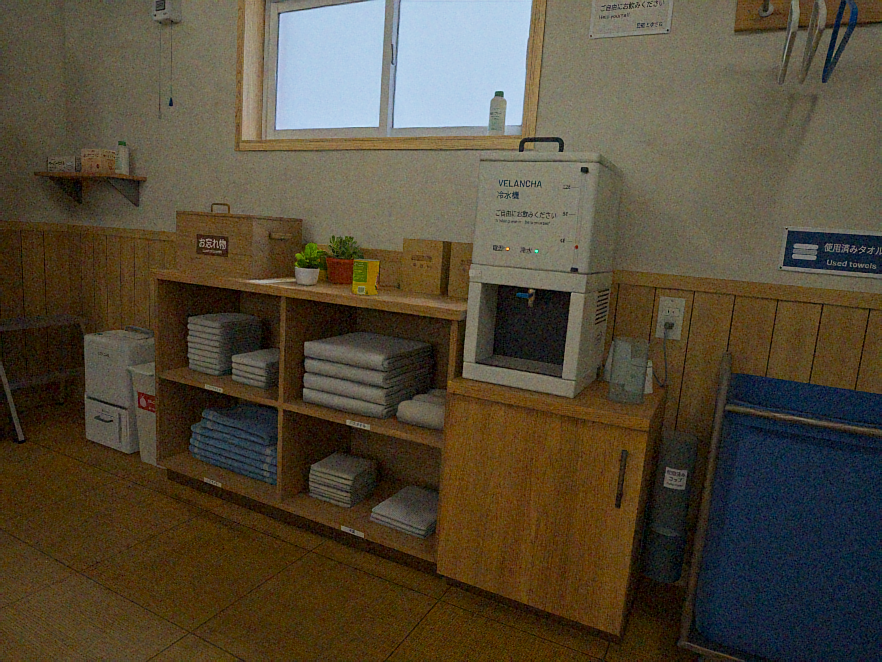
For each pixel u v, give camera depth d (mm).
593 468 1355
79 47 2707
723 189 1559
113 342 2337
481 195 1444
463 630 1465
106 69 2635
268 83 2352
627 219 1681
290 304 1804
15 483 2057
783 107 1474
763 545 1224
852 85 1402
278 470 1876
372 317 2107
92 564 1617
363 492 1949
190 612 1452
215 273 1998
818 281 1483
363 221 2091
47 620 1375
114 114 2642
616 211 1561
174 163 2497
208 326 2075
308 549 1788
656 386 1588
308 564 1707
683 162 1596
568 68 1707
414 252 1879
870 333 1444
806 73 1309
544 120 1757
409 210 2001
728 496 1250
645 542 1479
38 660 1247
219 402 2368
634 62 1623
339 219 2137
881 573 1132
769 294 1531
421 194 1973
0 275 2648
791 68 1456
